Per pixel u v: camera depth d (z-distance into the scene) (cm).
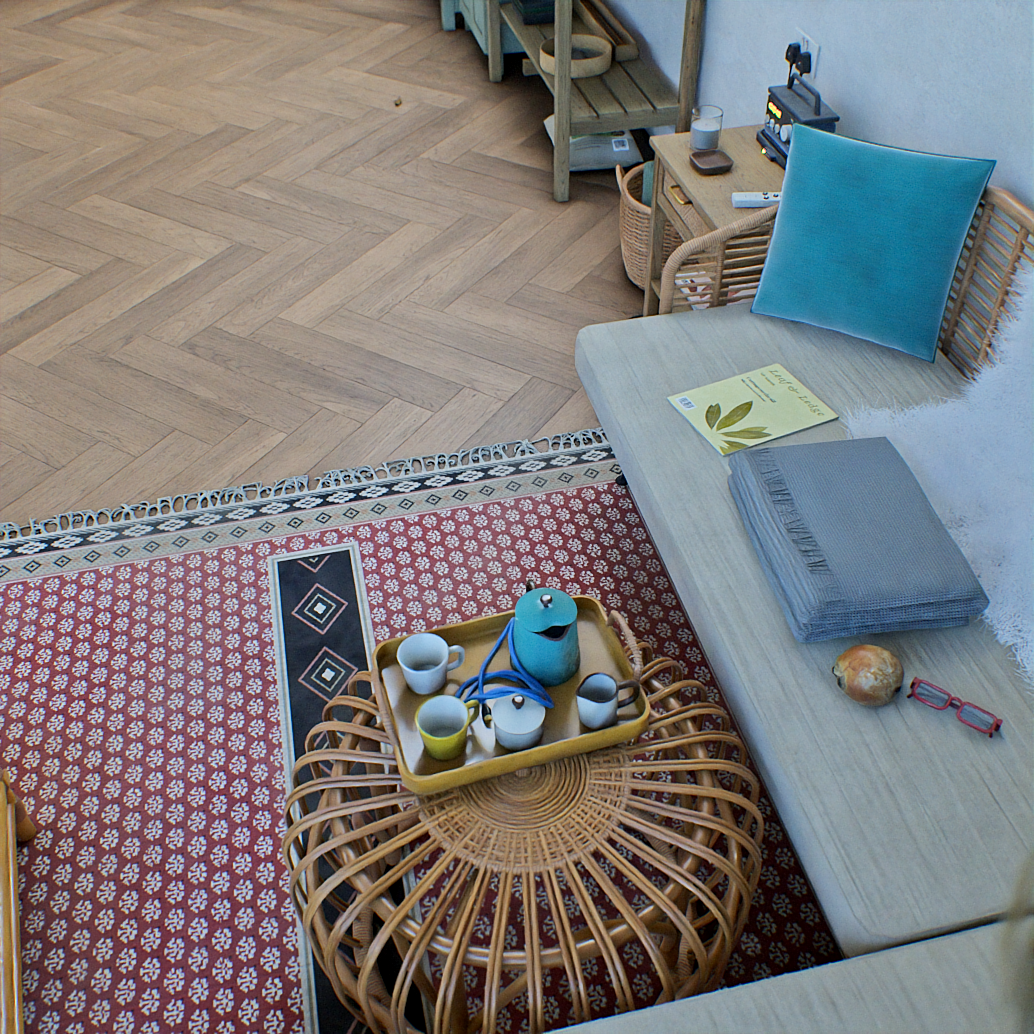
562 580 246.1
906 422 210.4
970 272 222.6
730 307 248.0
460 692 165.9
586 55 402.2
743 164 271.5
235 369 310.1
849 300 226.3
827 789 154.4
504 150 412.5
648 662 183.7
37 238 368.4
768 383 223.4
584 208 377.4
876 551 174.9
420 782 151.9
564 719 162.6
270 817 202.7
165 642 234.6
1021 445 199.9
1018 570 181.4
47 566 252.2
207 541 257.4
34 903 191.0
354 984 154.0
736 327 240.7
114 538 258.7
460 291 338.9
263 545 256.1
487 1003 134.9
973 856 146.4
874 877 144.6
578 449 280.3
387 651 171.2
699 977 153.8
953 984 133.6
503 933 139.3
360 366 310.2
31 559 254.0
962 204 211.2
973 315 234.2
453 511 263.7
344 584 246.4
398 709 164.5
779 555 175.6
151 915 189.0
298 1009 176.7
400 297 336.9
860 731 161.0
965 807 151.6
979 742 159.2
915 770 155.9
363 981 140.3
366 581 246.9
